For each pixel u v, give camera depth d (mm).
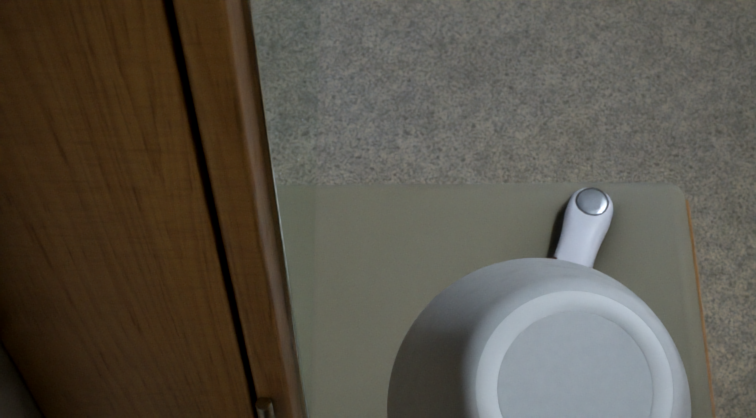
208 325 585
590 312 807
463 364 800
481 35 1954
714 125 1878
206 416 669
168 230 517
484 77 1917
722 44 1950
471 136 1866
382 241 1254
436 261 1243
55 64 429
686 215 1279
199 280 551
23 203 499
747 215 1805
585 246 1222
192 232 518
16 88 439
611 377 798
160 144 468
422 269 1239
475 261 1244
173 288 556
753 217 1803
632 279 1235
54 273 545
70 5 405
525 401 791
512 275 859
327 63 1928
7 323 583
